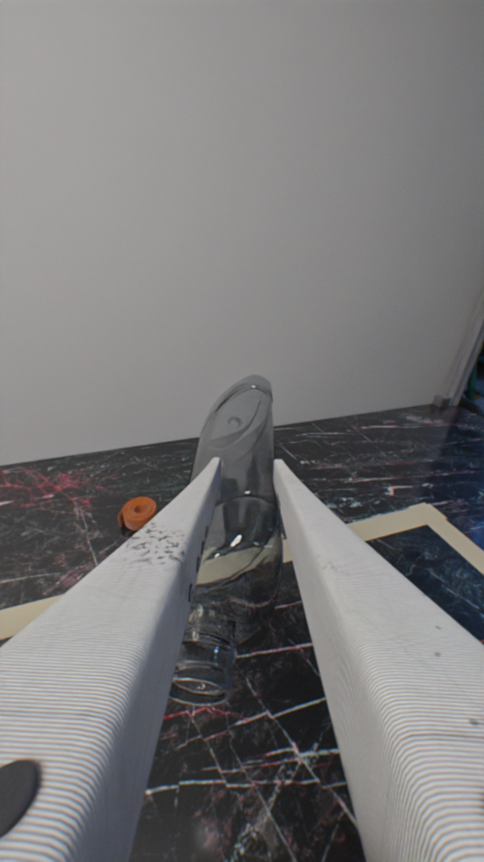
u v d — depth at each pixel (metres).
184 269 0.505
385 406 0.787
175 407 0.618
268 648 0.310
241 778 0.233
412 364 0.745
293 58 0.421
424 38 0.452
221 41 0.394
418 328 0.699
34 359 0.504
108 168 0.420
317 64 0.431
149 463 0.583
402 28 0.440
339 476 0.553
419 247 0.606
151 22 0.370
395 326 0.678
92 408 0.571
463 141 0.536
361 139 0.490
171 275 0.504
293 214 0.513
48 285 0.463
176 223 0.472
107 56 0.372
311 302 0.595
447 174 0.555
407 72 0.466
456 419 0.752
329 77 0.442
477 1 0.450
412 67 0.465
